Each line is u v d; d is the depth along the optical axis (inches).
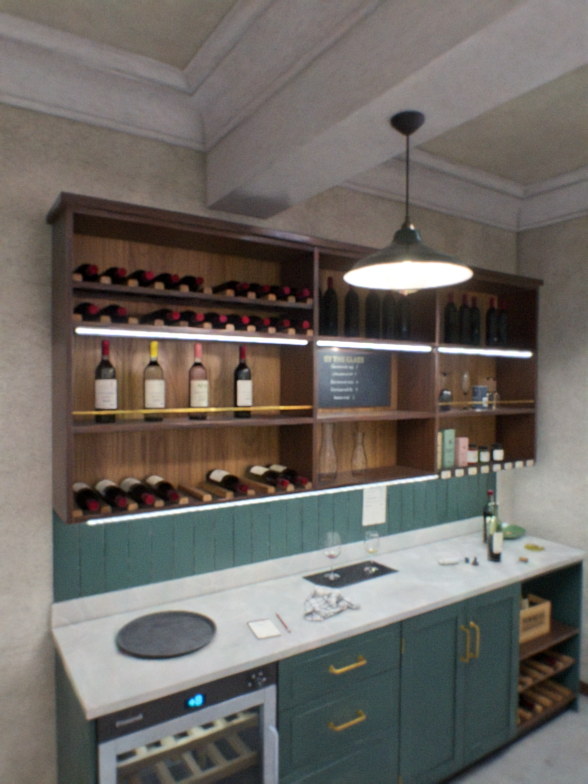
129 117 82.60
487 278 113.88
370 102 55.71
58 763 77.41
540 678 108.71
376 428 111.84
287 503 100.05
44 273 77.19
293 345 94.78
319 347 103.49
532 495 134.29
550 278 129.88
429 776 89.09
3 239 74.20
